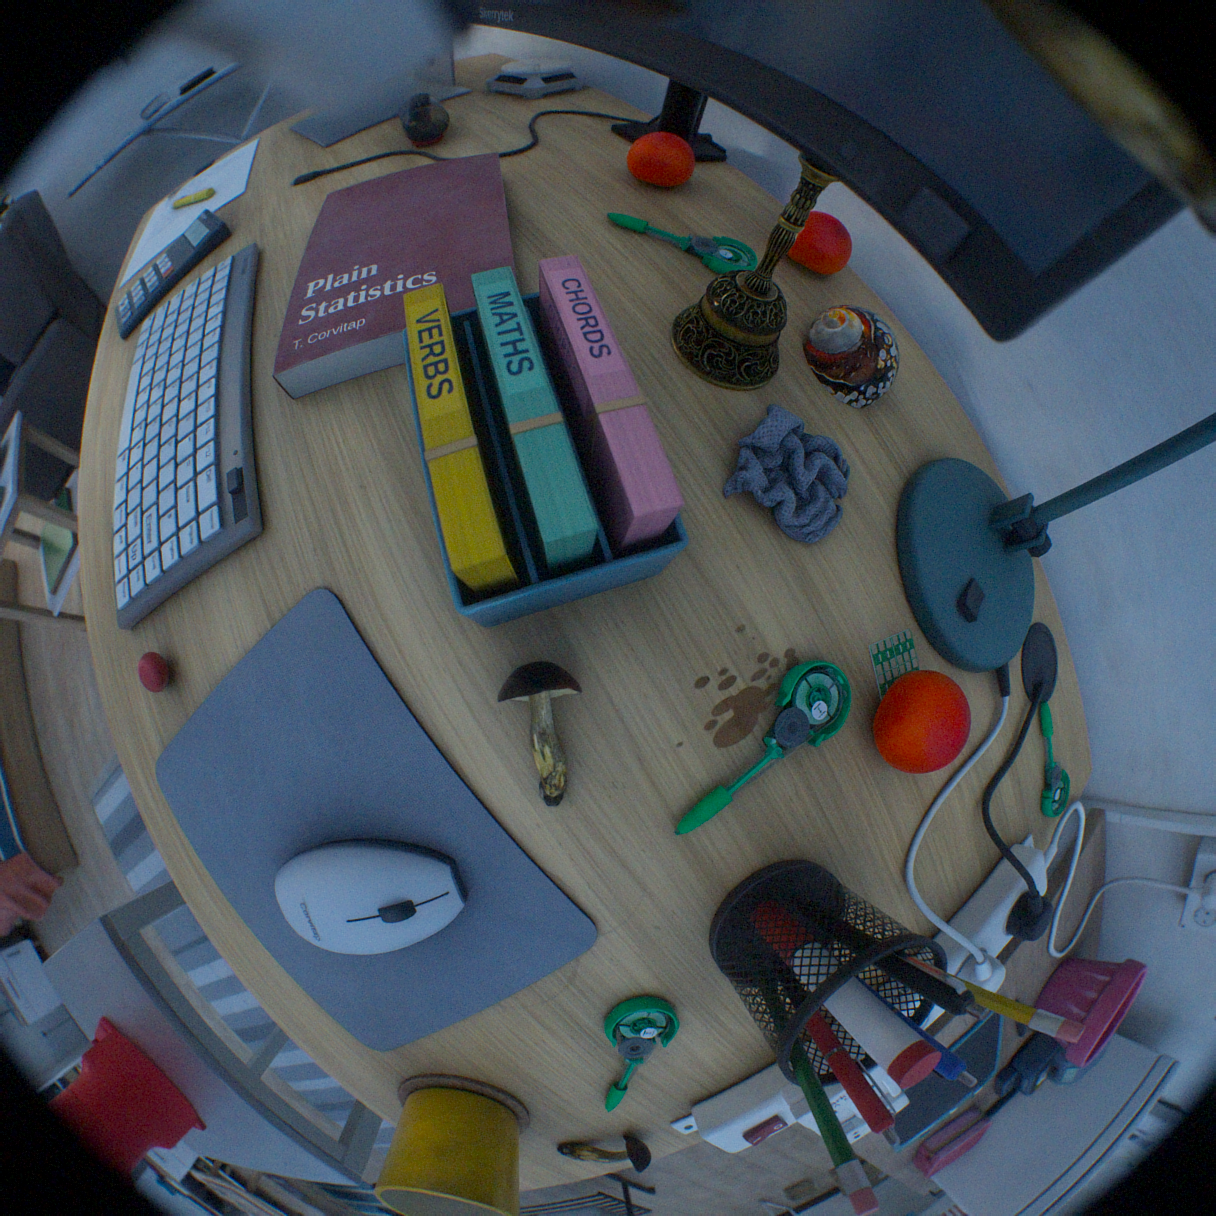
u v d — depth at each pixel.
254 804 0.168
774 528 0.227
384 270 0.189
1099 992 0.139
